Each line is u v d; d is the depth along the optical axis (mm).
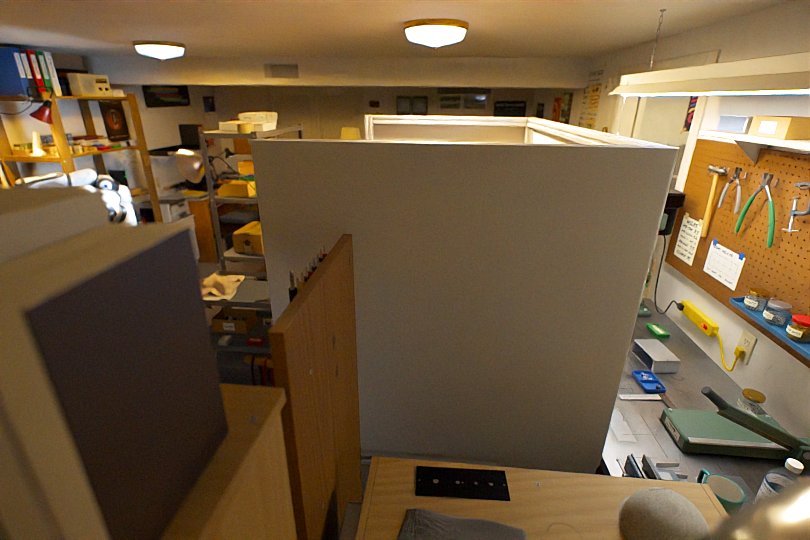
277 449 446
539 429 1123
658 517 571
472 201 906
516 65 3318
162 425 291
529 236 924
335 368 680
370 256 977
